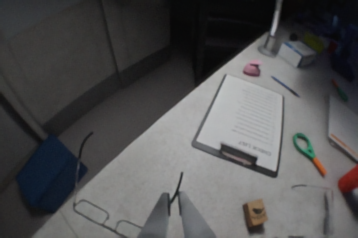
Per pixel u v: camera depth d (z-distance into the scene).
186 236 0.106
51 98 1.313
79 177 1.325
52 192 1.051
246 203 0.297
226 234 0.282
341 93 0.571
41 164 1.074
